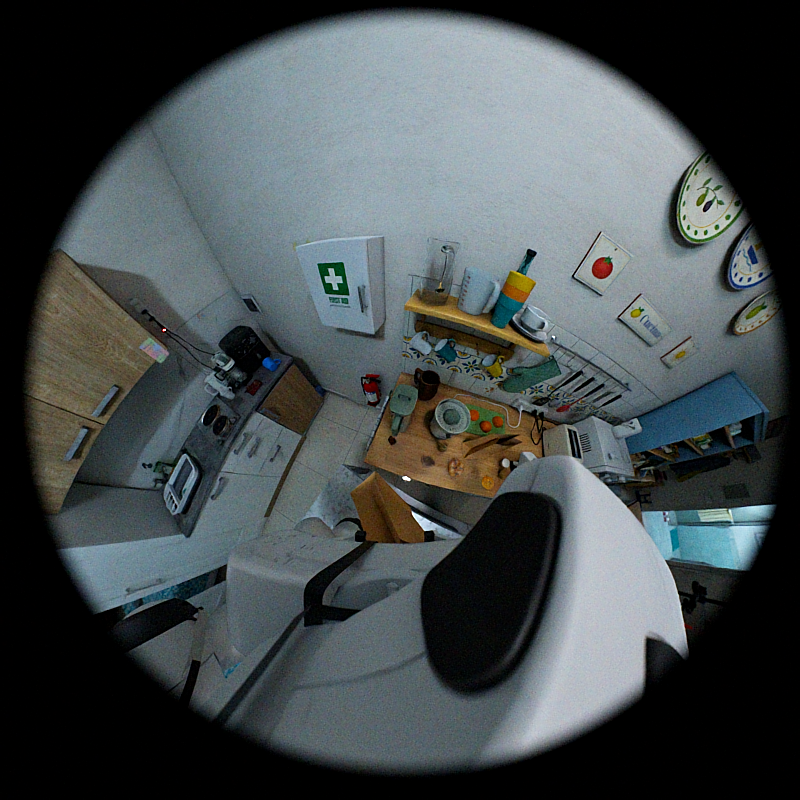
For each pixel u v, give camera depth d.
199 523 0.335
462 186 0.196
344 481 0.621
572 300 0.310
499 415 0.836
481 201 0.214
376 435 0.738
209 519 0.403
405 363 0.889
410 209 0.277
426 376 0.810
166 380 0.371
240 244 0.380
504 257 0.315
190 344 0.457
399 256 0.413
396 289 0.527
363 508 0.218
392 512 0.163
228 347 0.639
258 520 0.830
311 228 0.349
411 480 1.340
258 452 0.839
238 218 0.268
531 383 0.596
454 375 0.841
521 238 0.253
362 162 0.171
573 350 0.431
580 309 0.315
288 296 0.663
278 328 0.955
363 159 0.164
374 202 0.271
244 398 0.764
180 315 0.372
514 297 0.288
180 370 0.452
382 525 0.174
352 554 0.060
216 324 0.622
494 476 0.649
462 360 0.725
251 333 0.761
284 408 1.060
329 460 1.369
